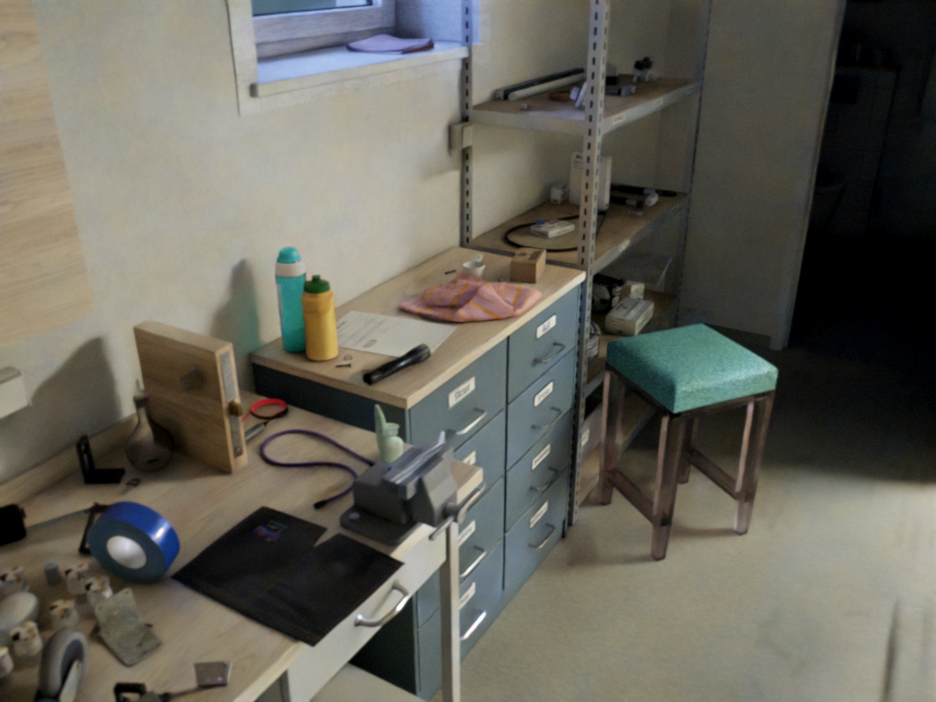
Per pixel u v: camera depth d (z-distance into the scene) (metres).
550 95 2.685
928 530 2.930
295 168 2.006
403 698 2.004
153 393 1.673
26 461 1.561
